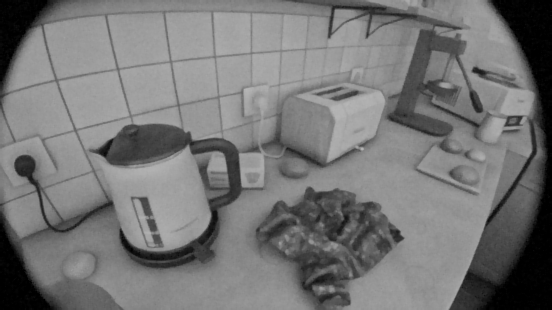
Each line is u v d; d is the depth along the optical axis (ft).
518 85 2.893
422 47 2.671
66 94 1.177
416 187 1.902
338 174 2.045
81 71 1.180
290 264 1.283
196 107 1.768
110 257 1.258
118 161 0.914
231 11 1.602
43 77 1.064
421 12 2.128
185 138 1.097
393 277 1.205
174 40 1.441
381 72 3.527
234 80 1.879
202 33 1.537
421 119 3.084
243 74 1.910
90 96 1.266
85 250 1.281
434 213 1.634
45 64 1.044
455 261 1.271
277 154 2.316
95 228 1.434
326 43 2.397
